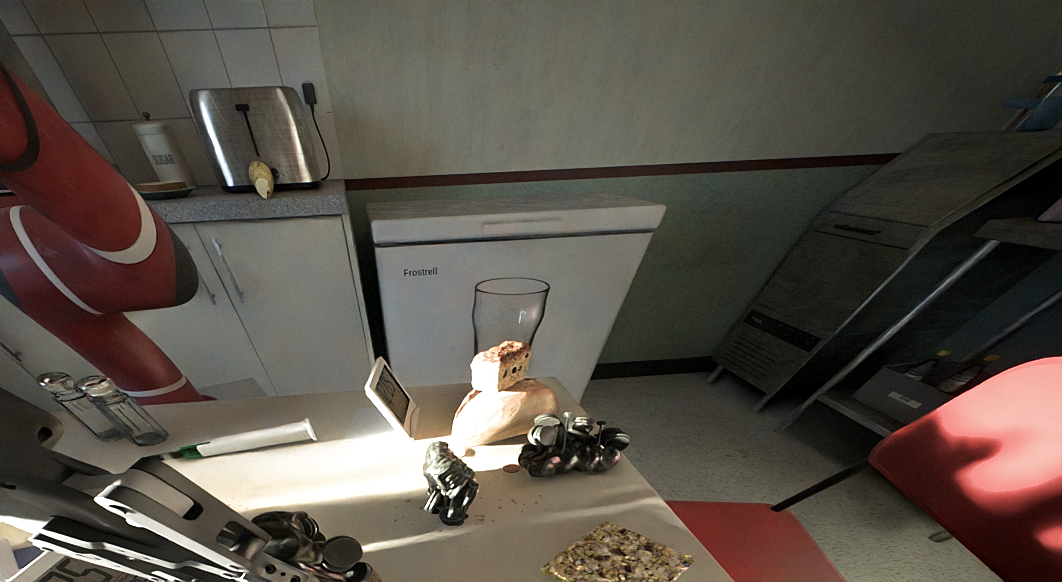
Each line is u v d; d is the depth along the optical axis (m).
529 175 1.254
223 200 0.902
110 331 0.615
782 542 0.687
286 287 1.113
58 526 0.125
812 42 1.054
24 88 0.286
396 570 0.326
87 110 1.034
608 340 1.849
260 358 1.310
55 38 0.926
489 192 1.284
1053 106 1.037
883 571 1.143
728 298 1.713
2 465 0.103
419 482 0.406
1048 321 1.233
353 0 0.922
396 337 1.283
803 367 1.519
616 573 0.308
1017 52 1.109
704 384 1.980
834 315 1.378
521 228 1.009
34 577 0.234
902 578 1.124
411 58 1.011
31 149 0.294
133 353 0.658
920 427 0.539
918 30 1.053
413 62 1.017
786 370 1.572
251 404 0.537
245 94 0.852
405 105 1.086
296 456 0.446
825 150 1.270
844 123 1.213
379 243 1.032
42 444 0.121
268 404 0.535
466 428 0.410
